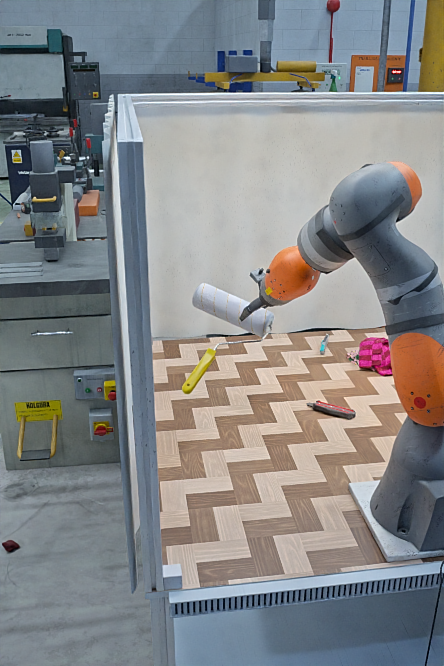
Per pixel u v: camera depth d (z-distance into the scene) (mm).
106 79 10709
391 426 1963
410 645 1792
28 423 2882
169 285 2501
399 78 7272
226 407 2071
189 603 1344
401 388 1358
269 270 1701
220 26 10047
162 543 1494
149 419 1195
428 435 1456
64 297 2680
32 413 2865
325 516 1581
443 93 2293
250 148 2337
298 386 2201
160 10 10412
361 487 1658
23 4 10117
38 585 2317
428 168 2450
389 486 1509
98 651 2057
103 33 10433
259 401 2107
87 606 2229
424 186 2476
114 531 2585
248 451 1842
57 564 2415
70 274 2646
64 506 2728
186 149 2303
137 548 2496
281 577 1396
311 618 1884
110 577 2355
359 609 1914
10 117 9714
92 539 2542
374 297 2615
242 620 1879
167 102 2178
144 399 1188
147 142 2283
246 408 2065
